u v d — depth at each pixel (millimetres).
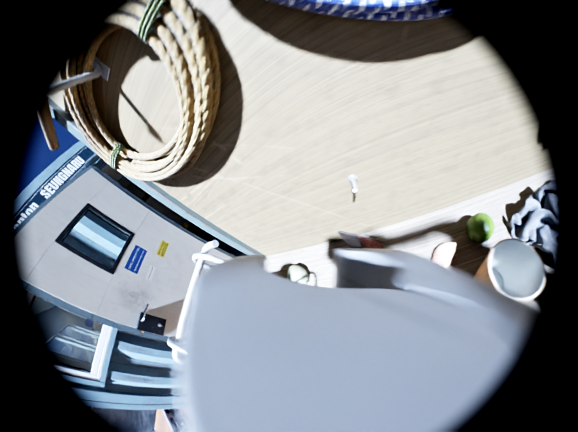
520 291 84
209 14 81
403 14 54
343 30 95
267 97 178
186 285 1148
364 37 97
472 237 199
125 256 806
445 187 244
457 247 235
